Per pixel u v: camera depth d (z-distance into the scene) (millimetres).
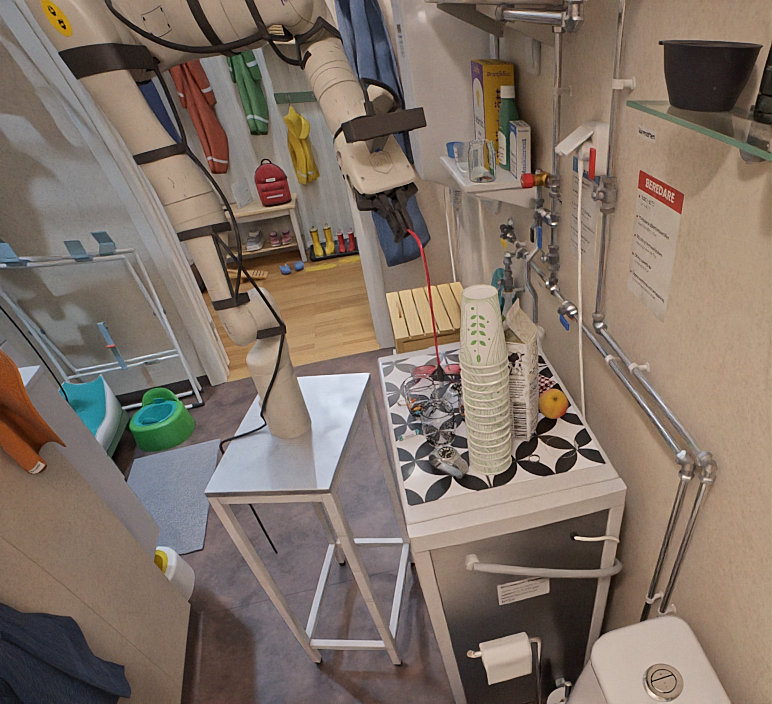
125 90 692
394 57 1831
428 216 2449
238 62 3015
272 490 1047
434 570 970
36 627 909
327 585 1849
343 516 1137
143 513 1560
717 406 758
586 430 1064
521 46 1105
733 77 459
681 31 594
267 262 3869
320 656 1632
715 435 782
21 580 965
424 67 1287
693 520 846
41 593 1008
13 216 1926
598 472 987
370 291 2640
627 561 1276
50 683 895
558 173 1041
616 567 1118
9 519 970
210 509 2087
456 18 1218
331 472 1080
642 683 772
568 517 963
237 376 2745
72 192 1920
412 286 2697
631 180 811
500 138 1202
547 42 903
